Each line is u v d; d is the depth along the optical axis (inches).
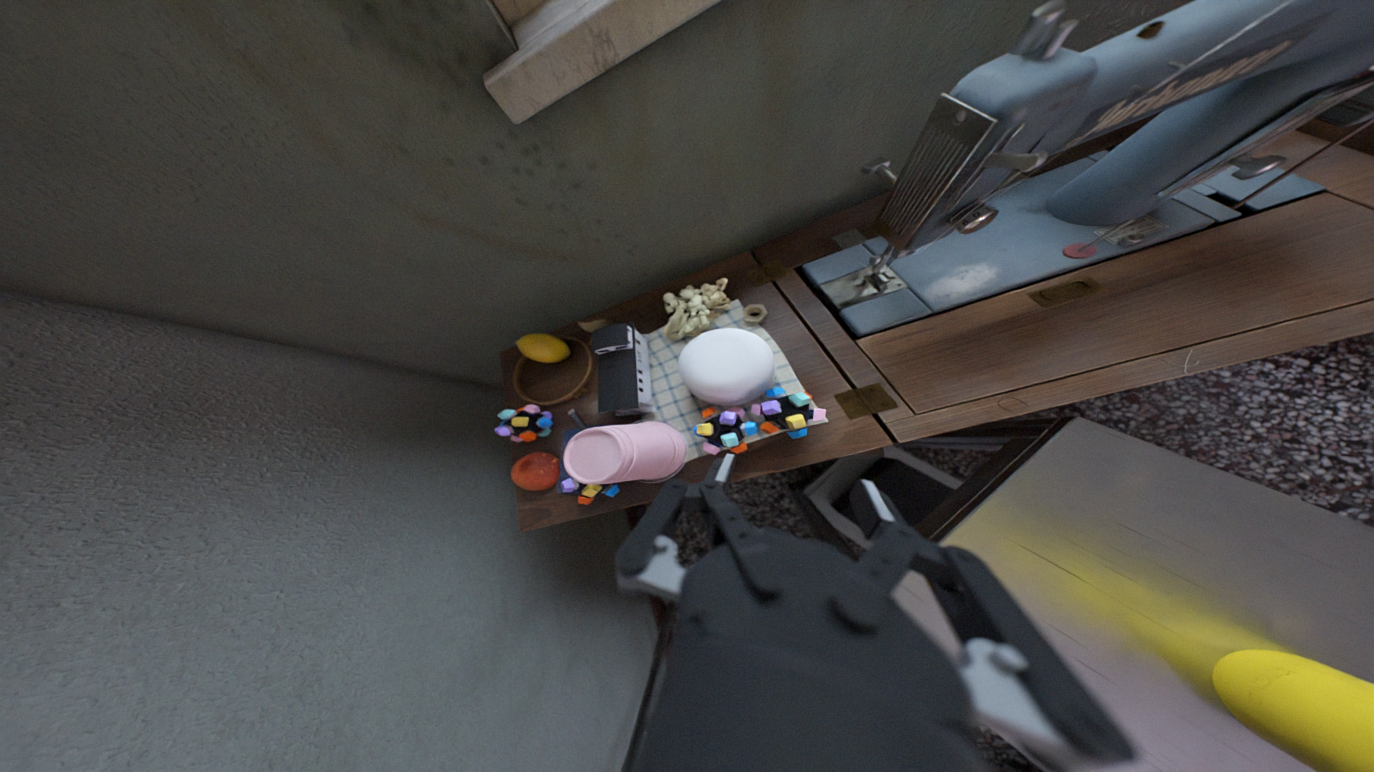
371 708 13.39
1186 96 6.39
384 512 17.20
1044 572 9.71
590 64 8.20
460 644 17.40
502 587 21.13
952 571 3.81
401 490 18.48
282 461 14.60
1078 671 8.81
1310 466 25.48
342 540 15.13
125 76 6.96
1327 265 9.20
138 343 12.55
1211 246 10.25
